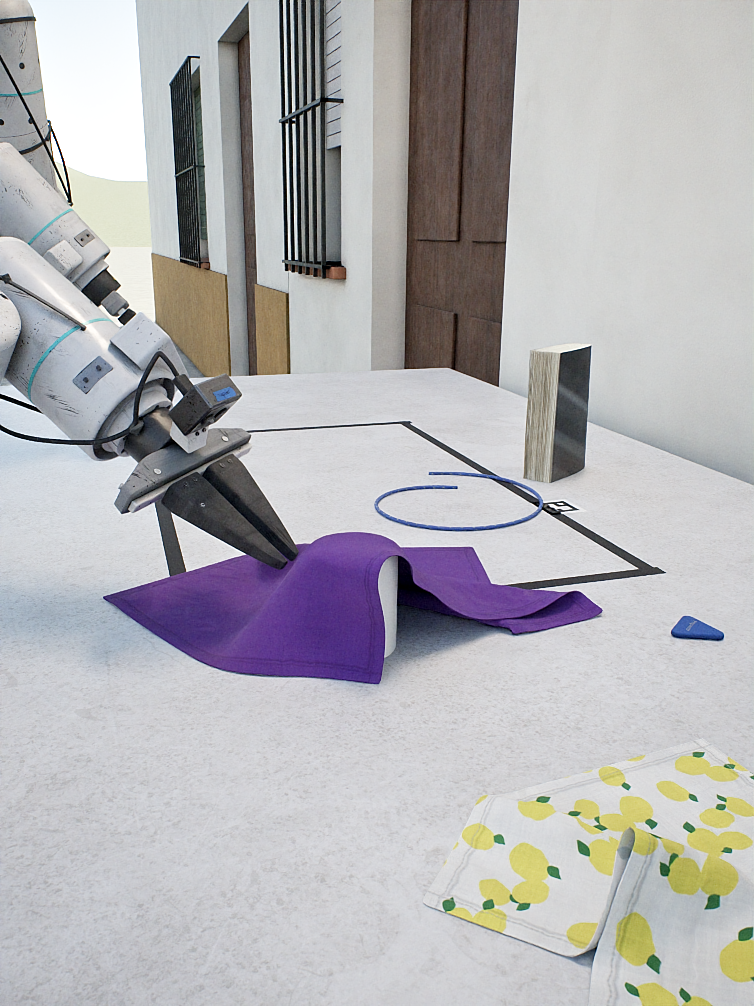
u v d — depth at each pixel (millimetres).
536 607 748
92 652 681
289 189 3444
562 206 1677
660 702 616
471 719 592
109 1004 372
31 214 1140
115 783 520
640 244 1457
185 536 941
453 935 410
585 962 396
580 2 1560
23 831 478
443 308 2569
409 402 1694
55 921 416
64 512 1017
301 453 1298
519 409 1637
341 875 448
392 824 487
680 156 1342
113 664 663
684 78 1318
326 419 1534
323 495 1092
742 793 515
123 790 514
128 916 420
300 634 651
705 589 814
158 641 700
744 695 627
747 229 1222
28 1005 371
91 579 823
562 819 467
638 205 1452
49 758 544
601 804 504
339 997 376
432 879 446
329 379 1949
